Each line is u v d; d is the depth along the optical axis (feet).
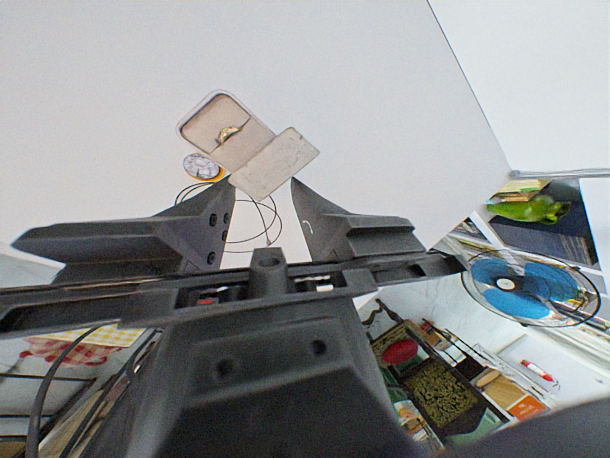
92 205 1.066
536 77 1.150
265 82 1.057
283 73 1.063
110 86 0.901
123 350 4.702
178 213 0.217
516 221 3.305
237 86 1.031
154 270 0.169
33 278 3.556
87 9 0.794
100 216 1.097
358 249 0.187
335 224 0.222
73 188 1.014
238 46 0.967
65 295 0.164
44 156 0.935
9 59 0.790
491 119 1.535
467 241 5.511
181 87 0.971
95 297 0.166
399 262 0.202
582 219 2.707
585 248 2.745
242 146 0.400
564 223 2.818
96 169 1.008
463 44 1.202
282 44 1.012
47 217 1.033
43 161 0.941
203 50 0.938
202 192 0.270
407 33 1.152
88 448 0.474
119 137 0.982
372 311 6.330
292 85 1.098
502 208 3.157
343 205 1.513
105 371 4.803
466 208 1.923
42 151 0.926
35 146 0.912
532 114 1.340
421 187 1.656
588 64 0.989
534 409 5.628
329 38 1.057
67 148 0.946
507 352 12.378
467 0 1.023
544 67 1.091
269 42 0.994
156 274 0.167
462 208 1.907
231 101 0.353
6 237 1.019
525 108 1.331
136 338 3.112
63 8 0.776
